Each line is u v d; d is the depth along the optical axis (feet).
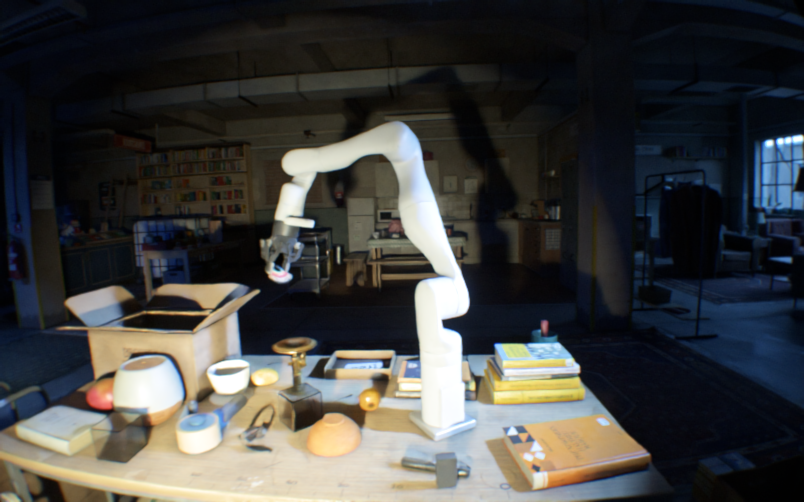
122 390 2.896
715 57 17.032
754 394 7.396
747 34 11.400
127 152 30.000
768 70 15.531
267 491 2.302
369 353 4.346
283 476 2.448
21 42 12.338
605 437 2.537
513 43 16.537
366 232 27.217
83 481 2.496
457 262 20.123
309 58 14.917
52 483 3.985
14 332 13.248
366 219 27.120
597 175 11.716
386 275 19.487
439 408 2.882
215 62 17.305
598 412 3.063
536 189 28.087
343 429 2.756
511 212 28.359
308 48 14.604
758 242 18.262
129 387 2.896
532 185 28.077
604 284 12.049
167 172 28.991
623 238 11.857
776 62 14.912
